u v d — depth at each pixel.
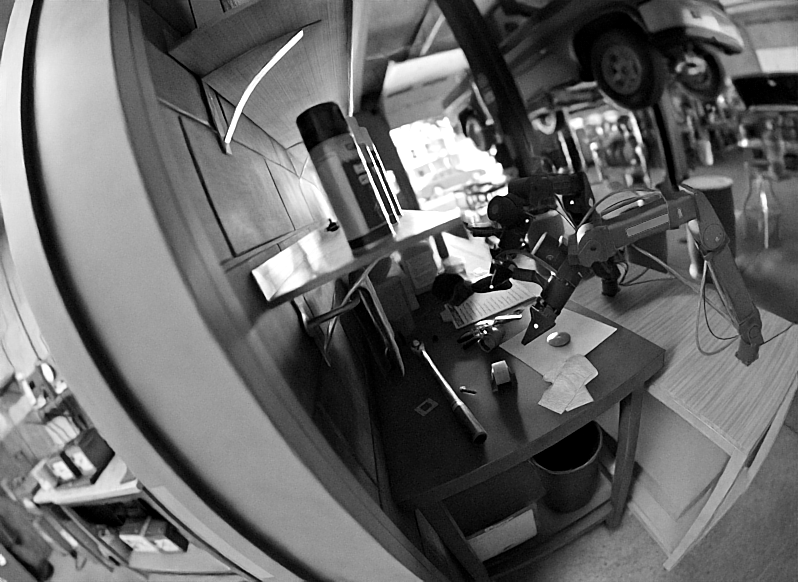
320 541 0.293
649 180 3.003
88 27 0.100
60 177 0.143
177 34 0.280
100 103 0.136
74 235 0.162
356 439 0.479
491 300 1.043
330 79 0.607
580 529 0.757
